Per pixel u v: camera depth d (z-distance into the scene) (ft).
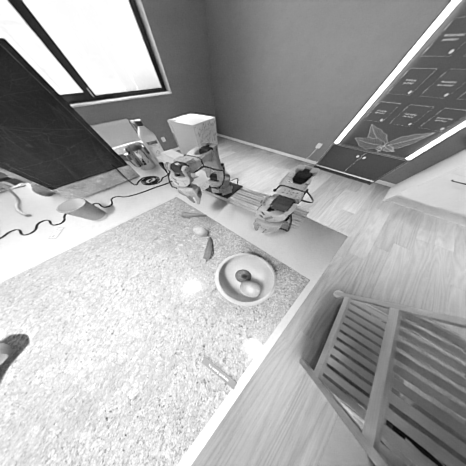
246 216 1.761
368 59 4.156
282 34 4.775
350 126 5.247
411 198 5.114
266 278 1.137
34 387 0.863
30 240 1.563
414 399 1.616
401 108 4.263
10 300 1.173
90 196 2.043
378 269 3.966
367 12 3.625
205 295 1.183
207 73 7.122
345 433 2.266
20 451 0.723
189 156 0.988
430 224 4.974
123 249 1.471
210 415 0.789
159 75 6.097
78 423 0.777
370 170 5.974
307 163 7.799
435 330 2.012
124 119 6.010
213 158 1.182
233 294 1.054
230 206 1.879
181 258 1.399
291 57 5.072
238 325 1.050
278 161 7.976
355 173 6.426
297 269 1.323
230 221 1.711
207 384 0.864
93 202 1.958
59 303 1.155
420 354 1.855
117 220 1.740
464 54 3.157
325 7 3.920
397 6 3.356
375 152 5.403
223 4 5.055
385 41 3.784
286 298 1.162
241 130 8.905
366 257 4.203
